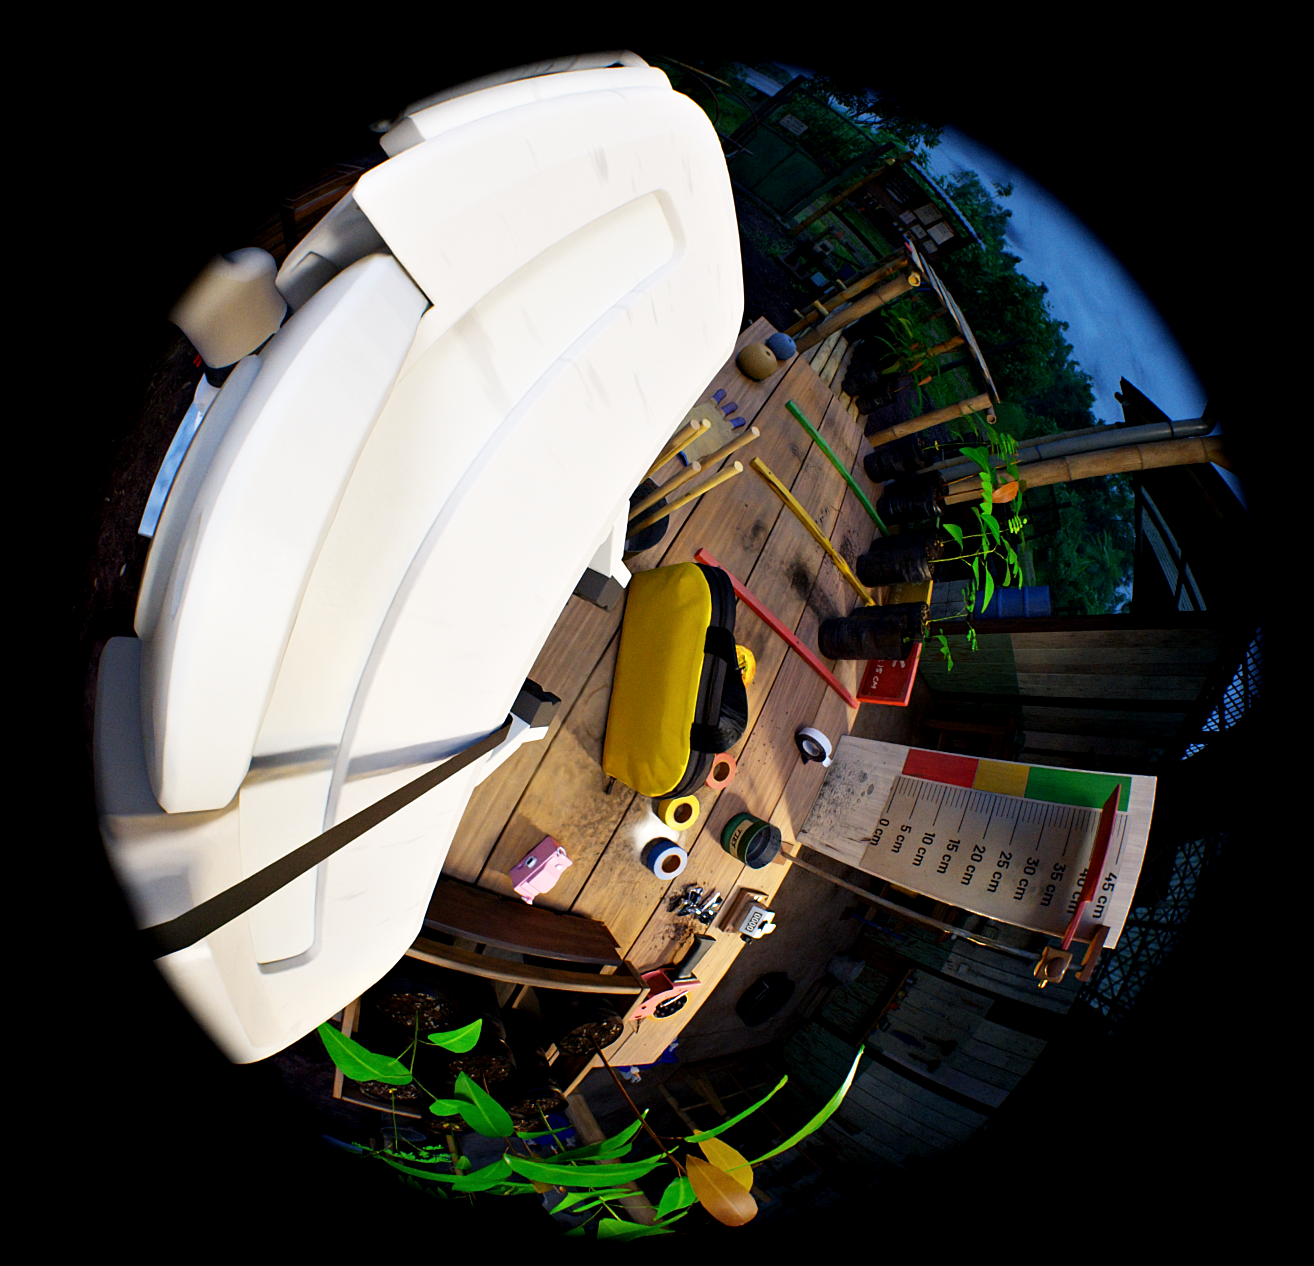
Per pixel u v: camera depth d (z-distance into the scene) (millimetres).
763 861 565
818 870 580
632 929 505
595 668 493
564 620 469
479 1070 189
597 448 54
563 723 470
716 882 590
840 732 761
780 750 661
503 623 55
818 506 735
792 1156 870
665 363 55
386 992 164
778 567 662
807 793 707
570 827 465
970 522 3031
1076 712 1636
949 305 678
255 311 87
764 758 641
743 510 623
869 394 1232
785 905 1861
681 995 474
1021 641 1610
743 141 1326
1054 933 205
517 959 388
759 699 633
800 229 2270
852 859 568
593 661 488
